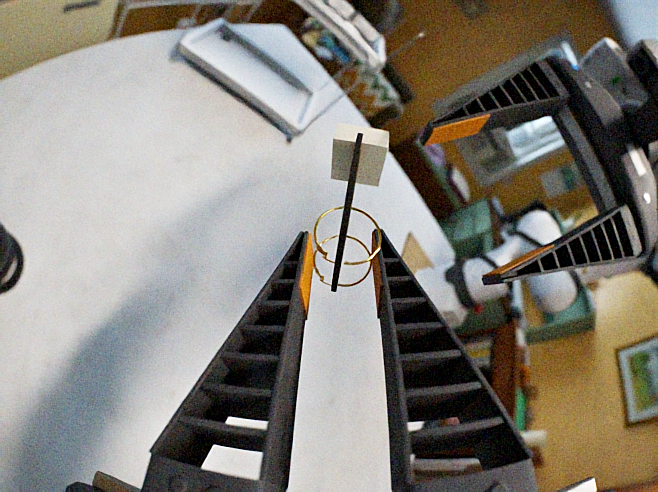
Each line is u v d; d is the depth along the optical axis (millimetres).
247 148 474
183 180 369
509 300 1544
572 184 2014
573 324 1285
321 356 442
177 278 324
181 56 422
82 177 262
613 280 1314
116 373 234
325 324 471
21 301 177
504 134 2157
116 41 323
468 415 69
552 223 506
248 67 508
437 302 652
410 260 729
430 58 1980
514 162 2255
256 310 95
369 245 637
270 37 658
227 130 454
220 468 268
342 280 536
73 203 248
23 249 191
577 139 127
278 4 1487
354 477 393
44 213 218
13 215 186
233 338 82
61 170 241
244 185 446
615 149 104
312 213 538
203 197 385
